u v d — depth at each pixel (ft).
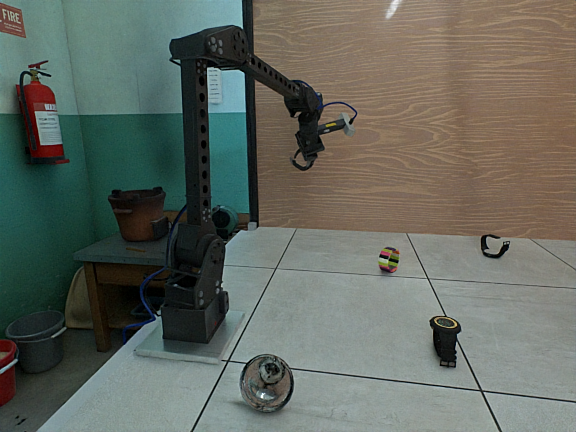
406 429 1.576
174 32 6.402
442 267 3.289
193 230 2.149
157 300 6.766
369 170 4.194
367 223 4.352
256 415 1.660
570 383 1.837
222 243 2.224
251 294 2.818
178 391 1.813
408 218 4.246
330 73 4.013
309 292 2.840
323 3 3.854
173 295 2.132
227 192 6.971
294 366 1.987
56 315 5.990
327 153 4.236
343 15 3.846
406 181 4.146
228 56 2.106
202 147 2.168
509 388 1.808
